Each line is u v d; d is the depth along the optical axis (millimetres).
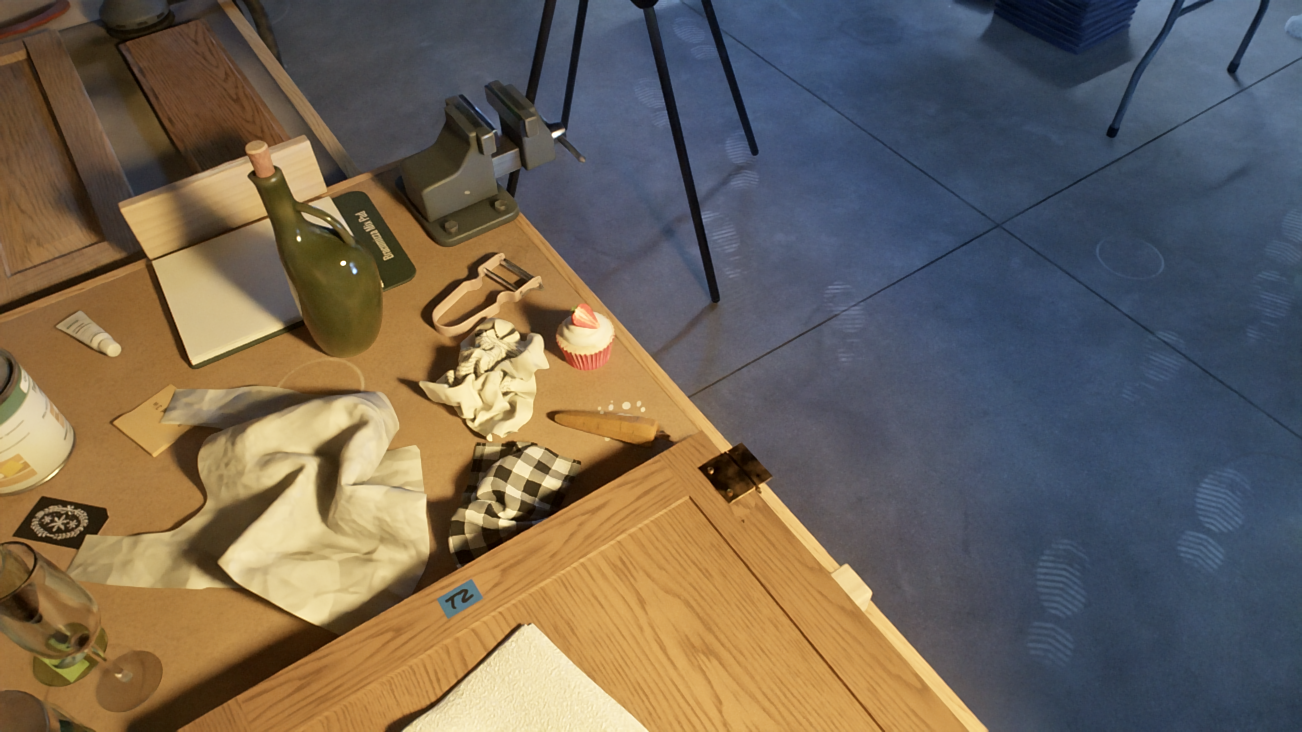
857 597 847
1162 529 1937
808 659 796
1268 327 2298
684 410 1040
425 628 817
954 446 2086
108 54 1672
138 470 1005
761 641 807
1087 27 3053
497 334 1095
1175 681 1728
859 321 2344
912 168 2742
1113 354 2252
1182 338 2281
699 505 893
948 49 3159
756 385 2216
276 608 895
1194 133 2820
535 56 2085
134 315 1159
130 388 1081
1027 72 3057
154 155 1470
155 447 1017
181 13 1762
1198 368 2218
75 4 1803
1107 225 2557
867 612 878
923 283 2427
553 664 790
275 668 856
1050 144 2801
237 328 1121
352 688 784
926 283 2427
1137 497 1988
